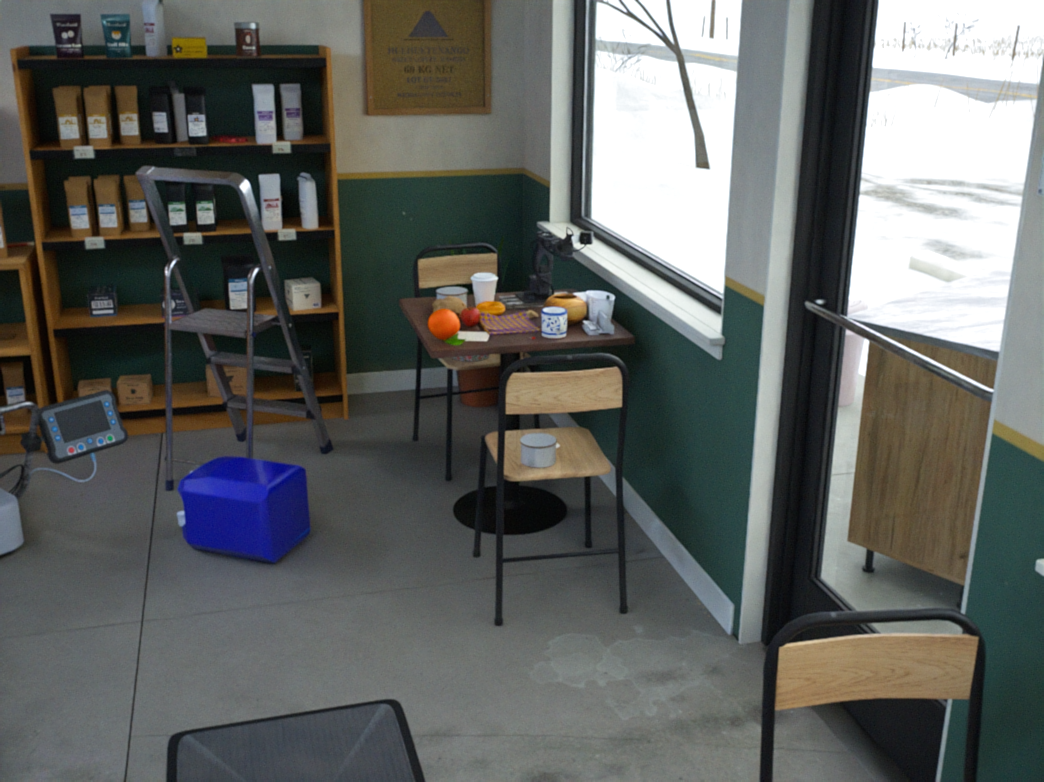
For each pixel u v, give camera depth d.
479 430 4.936
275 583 3.629
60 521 4.049
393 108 4.998
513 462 3.421
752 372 3.086
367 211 5.136
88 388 4.769
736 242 3.120
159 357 5.086
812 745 2.855
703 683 3.112
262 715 2.959
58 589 3.583
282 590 3.586
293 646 3.276
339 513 4.128
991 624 2.164
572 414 4.798
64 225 4.807
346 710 2.967
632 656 3.238
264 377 5.232
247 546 3.699
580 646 3.286
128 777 2.720
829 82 2.773
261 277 5.093
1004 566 2.113
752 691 3.077
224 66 4.455
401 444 4.774
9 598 3.527
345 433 4.891
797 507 3.148
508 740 2.866
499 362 4.373
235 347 5.162
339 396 5.007
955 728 2.303
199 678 3.118
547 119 4.818
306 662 3.197
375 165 5.081
